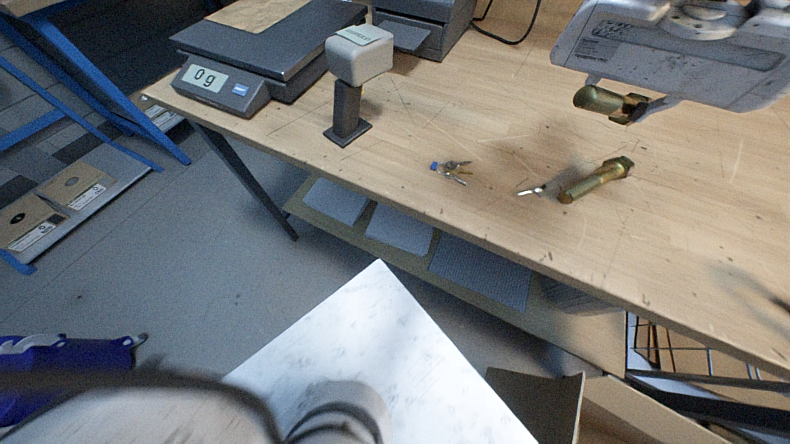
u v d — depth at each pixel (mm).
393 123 488
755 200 386
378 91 543
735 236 355
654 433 551
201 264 1277
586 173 418
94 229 1390
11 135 1334
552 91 536
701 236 356
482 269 992
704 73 230
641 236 357
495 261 1012
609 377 503
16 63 1292
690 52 226
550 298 928
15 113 1352
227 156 743
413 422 365
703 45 218
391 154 446
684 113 494
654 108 278
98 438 79
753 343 286
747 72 215
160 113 1501
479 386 386
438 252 1035
